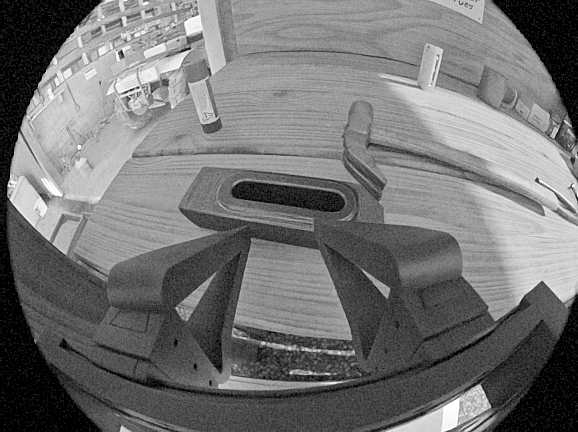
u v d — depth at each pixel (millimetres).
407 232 54
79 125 2008
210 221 152
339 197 150
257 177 158
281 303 131
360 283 81
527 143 257
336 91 304
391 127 240
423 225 159
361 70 380
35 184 1412
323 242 101
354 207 138
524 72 282
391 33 395
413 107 278
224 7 404
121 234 165
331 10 376
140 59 2520
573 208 140
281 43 477
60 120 1565
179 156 225
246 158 213
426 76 308
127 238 162
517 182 154
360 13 368
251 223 142
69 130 1707
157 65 1374
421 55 422
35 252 70
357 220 136
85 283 125
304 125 242
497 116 309
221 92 330
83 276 124
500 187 189
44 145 1373
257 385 600
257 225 142
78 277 117
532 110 297
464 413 476
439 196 176
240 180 158
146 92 1772
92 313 127
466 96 350
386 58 495
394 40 410
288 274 142
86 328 114
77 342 97
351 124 197
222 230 160
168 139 250
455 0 229
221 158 216
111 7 2233
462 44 339
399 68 413
